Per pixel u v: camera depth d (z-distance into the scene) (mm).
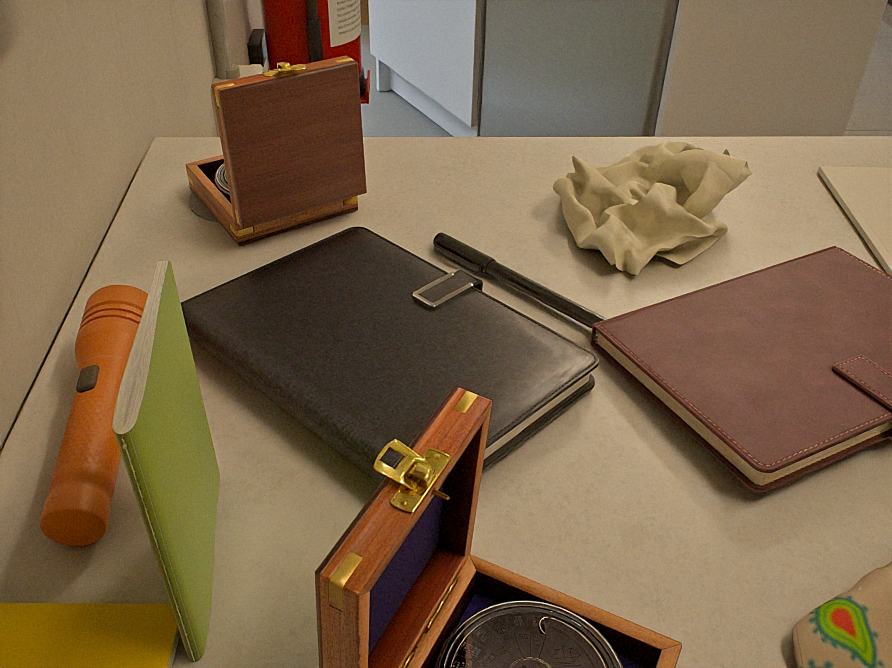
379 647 355
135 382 314
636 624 374
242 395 514
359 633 282
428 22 2240
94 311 506
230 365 511
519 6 1904
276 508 449
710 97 1666
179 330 386
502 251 640
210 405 507
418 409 469
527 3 1875
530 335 526
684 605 408
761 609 408
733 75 1666
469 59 2123
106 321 497
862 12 1760
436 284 562
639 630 372
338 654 296
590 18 1714
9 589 408
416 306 546
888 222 671
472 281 567
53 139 585
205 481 421
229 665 380
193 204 680
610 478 469
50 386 517
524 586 388
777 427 467
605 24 1682
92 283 599
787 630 399
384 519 290
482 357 507
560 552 431
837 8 1713
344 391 478
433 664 374
